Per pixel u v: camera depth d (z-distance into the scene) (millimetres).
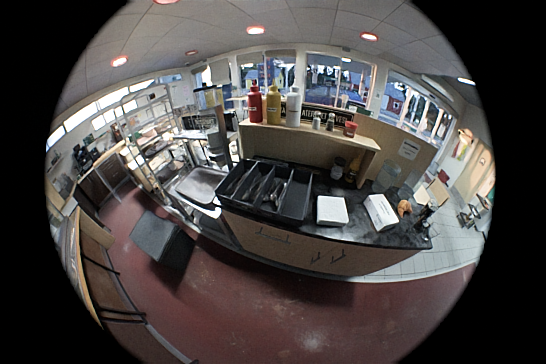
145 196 1660
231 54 2584
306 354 347
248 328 577
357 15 475
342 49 1684
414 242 301
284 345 445
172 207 1465
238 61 2659
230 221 673
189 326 489
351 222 446
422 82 1132
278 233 557
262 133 715
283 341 478
